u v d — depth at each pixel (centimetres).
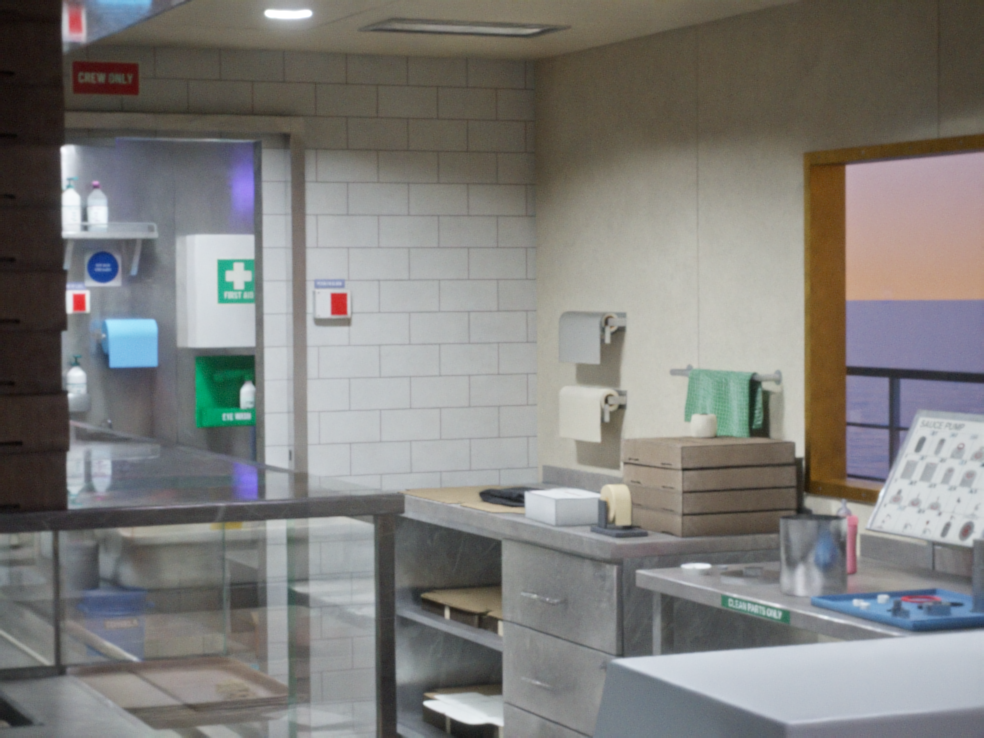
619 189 703.4
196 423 950.7
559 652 610.2
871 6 572.7
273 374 725.4
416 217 743.2
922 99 553.2
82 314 930.6
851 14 581.2
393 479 743.0
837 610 481.3
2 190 219.0
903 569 553.0
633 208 695.0
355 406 736.9
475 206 751.5
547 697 617.9
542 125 753.9
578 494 631.3
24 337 220.2
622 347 703.9
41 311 220.9
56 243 221.0
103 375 934.9
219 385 954.0
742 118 633.1
